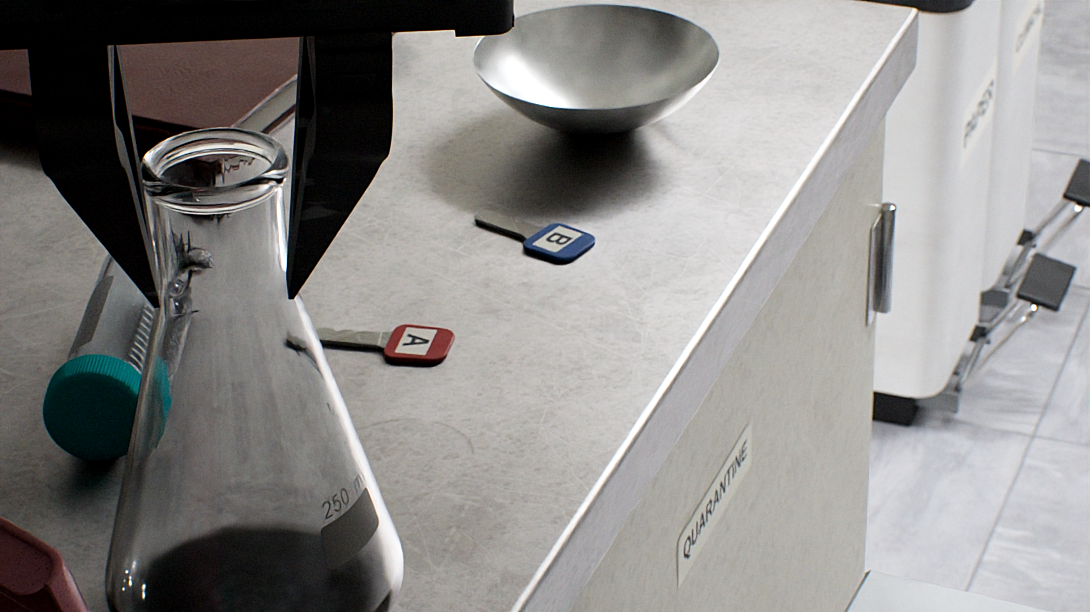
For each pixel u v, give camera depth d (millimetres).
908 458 2465
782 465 1082
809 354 1093
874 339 1210
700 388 902
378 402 861
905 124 2340
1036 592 2275
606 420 848
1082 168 2658
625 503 841
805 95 1057
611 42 1069
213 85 1038
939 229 2387
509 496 811
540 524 797
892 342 2458
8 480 826
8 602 680
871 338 1204
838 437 1173
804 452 1115
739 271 932
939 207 2375
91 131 625
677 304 912
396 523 800
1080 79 3182
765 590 1091
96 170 636
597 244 952
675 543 947
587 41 1070
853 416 1196
